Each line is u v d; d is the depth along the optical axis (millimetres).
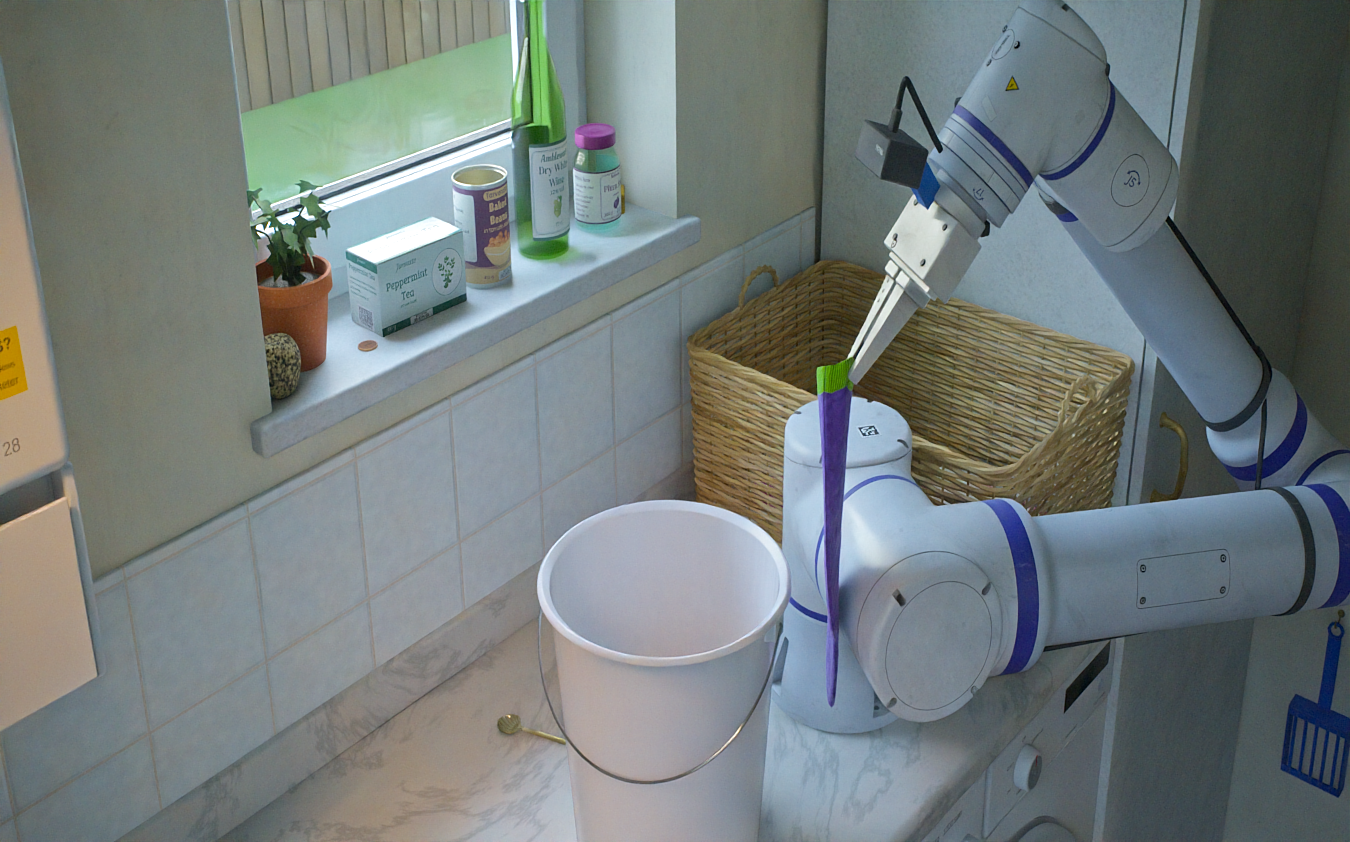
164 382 1475
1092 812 2208
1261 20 1964
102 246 1392
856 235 2253
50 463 1079
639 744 1454
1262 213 2146
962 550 1532
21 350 1042
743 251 2172
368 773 1723
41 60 1309
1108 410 1908
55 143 1335
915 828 1639
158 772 1567
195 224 1462
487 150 1959
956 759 1718
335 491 1668
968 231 1434
